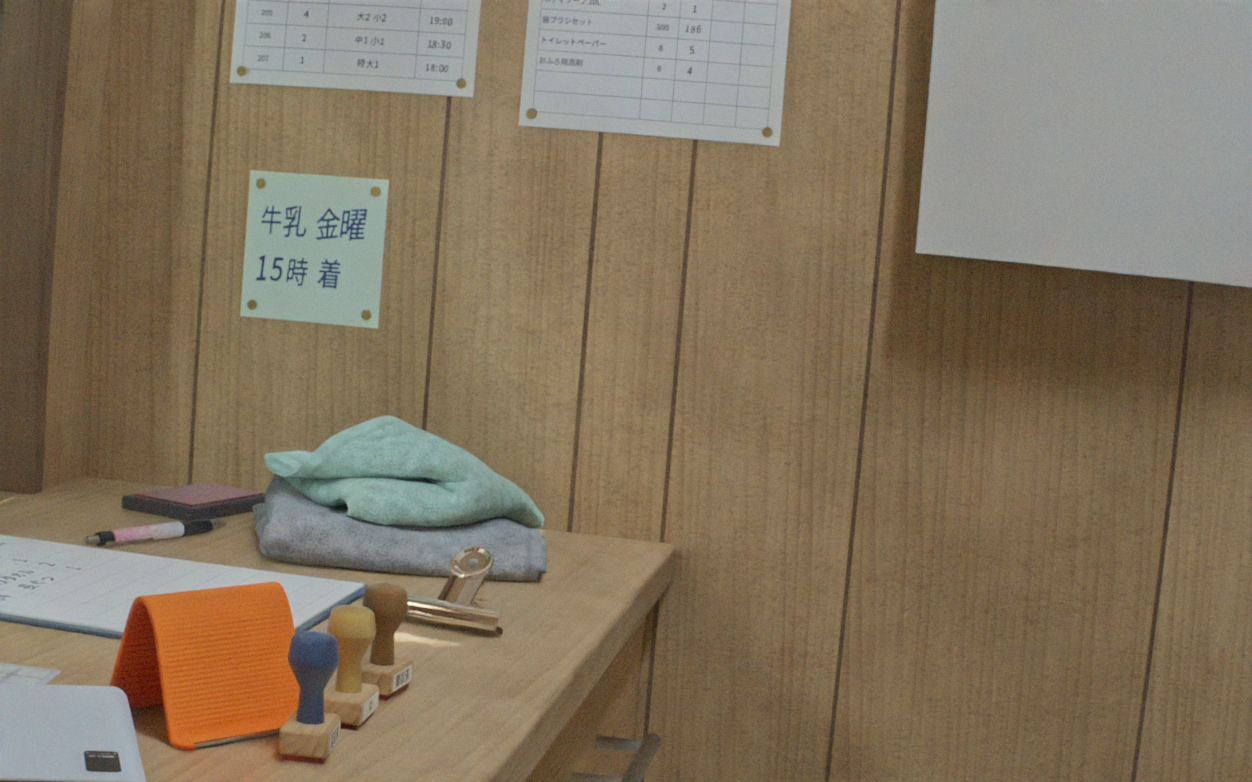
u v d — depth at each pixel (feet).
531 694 3.665
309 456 4.921
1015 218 4.867
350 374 5.443
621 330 5.322
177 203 5.469
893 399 5.233
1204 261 4.807
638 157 5.270
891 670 5.304
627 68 5.244
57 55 5.071
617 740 4.660
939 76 4.860
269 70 5.387
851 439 5.260
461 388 5.401
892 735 5.321
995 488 5.216
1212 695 5.183
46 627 3.790
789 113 5.200
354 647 3.332
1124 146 4.809
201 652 3.192
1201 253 4.806
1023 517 5.213
